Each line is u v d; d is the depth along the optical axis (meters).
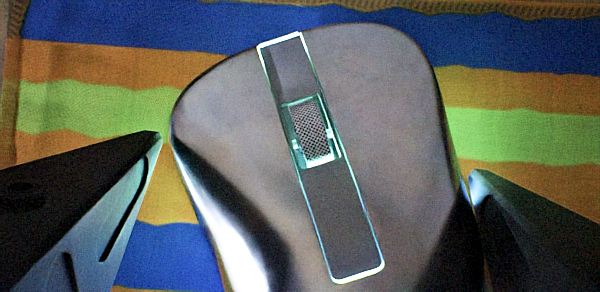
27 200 0.063
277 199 0.093
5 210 0.062
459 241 0.093
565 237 0.078
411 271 0.088
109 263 0.080
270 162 0.095
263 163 0.095
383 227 0.089
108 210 0.076
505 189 0.097
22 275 0.053
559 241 0.076
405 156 0.095
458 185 0.098
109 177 0.078
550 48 0.116
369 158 0.093
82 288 0.070
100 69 0.117
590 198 0.114
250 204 0.094
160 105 0.117
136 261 0.114
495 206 0.095
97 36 0.118
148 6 0.118
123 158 0.086
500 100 0.116
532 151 0.115
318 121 0.094
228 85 0.102
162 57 0.117
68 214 0.064
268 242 0.092
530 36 0.117
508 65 0.116
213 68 0.105
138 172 0.092
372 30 0.104
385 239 0.088
